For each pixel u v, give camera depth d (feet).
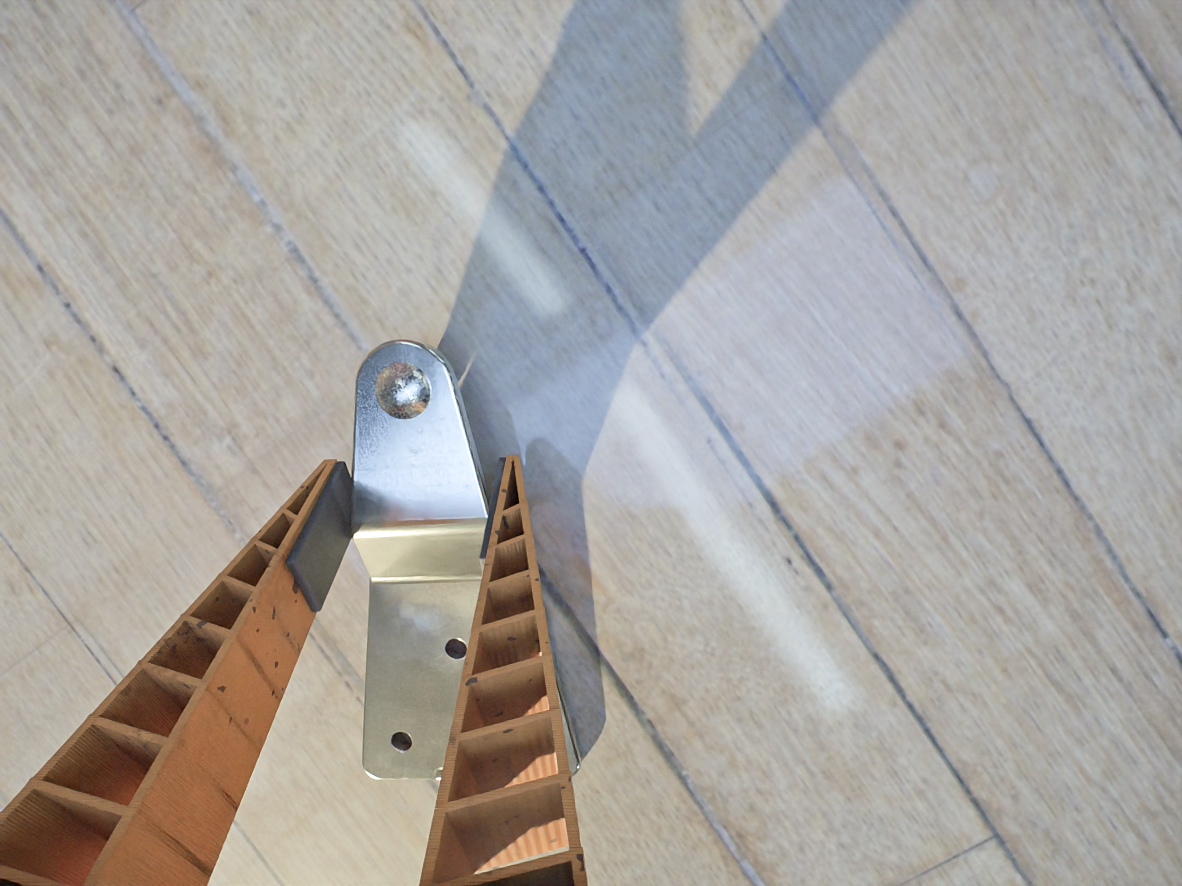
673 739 0.566
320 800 0.604
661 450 0.533
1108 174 0.478
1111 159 0.476
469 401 0.542
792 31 0.483
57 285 0.559
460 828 0.287
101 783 0.321
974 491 0.516
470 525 0.478
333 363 0.547
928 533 0.524
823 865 0.570
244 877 0.623
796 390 0.518
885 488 0.522
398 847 0.604
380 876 0.610
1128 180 0.477
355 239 0.532
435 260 0.528
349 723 0.591
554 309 0.525
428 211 0.523
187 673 0.370
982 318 0.499
